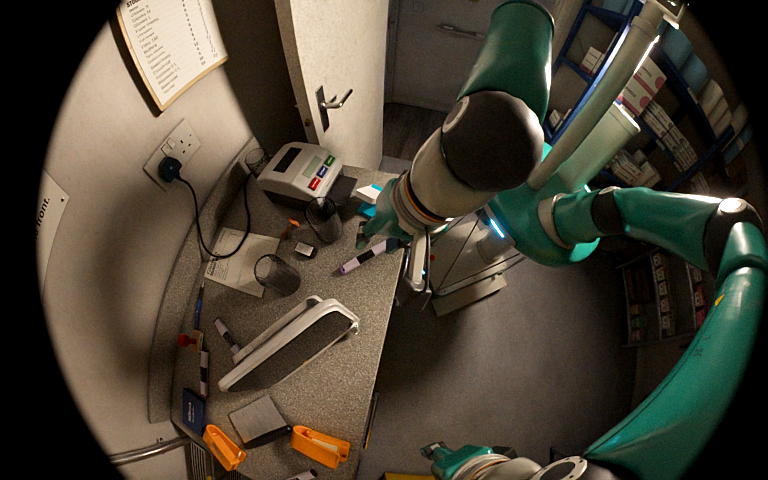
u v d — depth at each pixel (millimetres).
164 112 190
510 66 100
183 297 331
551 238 456
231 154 443
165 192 260
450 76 1828
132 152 147
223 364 308
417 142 1942
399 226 204
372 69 832
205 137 332
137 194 185
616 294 1435
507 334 1244
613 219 292
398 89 2100
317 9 280
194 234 360
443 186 147
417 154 153
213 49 212
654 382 747
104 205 106
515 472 57
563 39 572
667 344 789
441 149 132
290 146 428
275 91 517
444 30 1314
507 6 111
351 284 427
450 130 116
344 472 246
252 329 357
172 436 164
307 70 376
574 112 623
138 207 193
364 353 370
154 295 248
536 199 510
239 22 236
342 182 470
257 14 266
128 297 171
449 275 1164
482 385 1088
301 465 238
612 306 1376
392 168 1757
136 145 152
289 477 215
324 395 323
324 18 324
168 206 277
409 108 2222
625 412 860
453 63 1681
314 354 316
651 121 435
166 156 230
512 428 943
